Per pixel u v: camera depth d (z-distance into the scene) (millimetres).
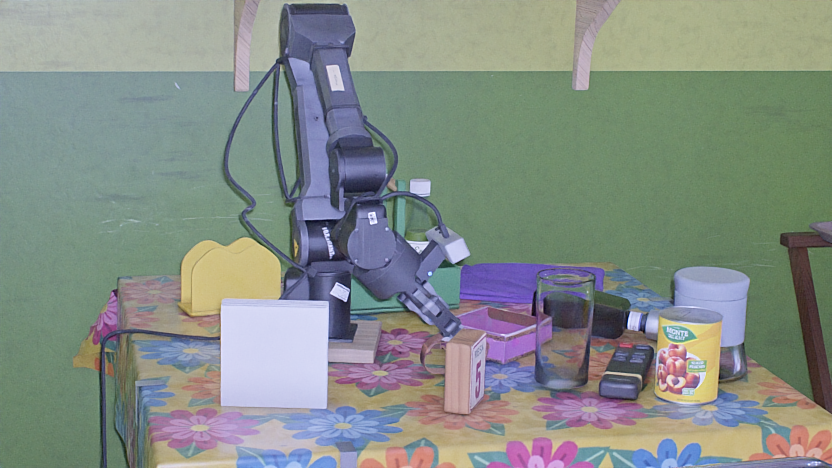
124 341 2213
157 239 2545
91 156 2492
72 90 2463
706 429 1835
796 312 2838
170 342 2110
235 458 1706
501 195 2662
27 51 2436
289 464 1719
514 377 2004
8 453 2566
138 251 2542
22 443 2568
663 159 2715
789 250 2697
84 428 2586
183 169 2530
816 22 2725
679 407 1909
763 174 2764
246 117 2534
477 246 2672
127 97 2485
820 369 2620
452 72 2596
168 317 2226
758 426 1850
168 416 1828
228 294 2254
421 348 2115
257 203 2569
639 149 2700
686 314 1936
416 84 2586
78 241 2517
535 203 2679
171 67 2491
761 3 2694
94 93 2472
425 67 2585
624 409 1896
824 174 2791
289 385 1861
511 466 1777
